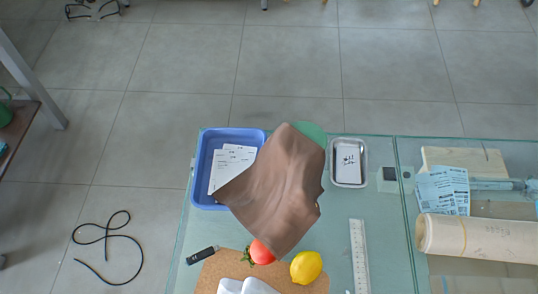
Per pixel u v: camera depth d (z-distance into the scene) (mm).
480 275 776
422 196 877
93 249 1612
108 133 1959
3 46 1534
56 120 1914
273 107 2037
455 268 785
